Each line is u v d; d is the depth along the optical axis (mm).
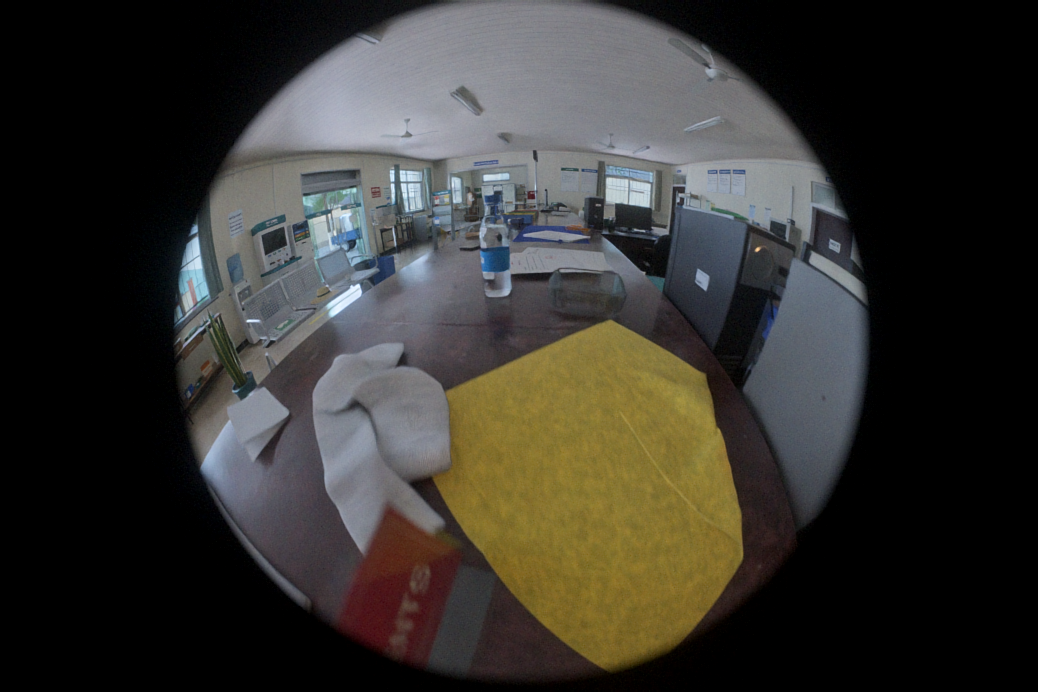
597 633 68
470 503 175
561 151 6563
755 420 224
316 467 180
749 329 318
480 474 201
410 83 1518
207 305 1149
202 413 795
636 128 3321
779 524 85
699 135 2573
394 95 1701
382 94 1560
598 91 2031
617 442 224
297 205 2596
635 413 252
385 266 2773
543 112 3127
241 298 1738
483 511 169
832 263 85
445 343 391
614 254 915
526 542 146
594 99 2335
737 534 97
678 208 455
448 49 996
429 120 2998
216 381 1274
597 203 2187
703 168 4275
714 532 117
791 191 1610
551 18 595
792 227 1767
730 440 198
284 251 2417
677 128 2658
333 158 3007
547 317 457
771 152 1567
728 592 57
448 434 227
